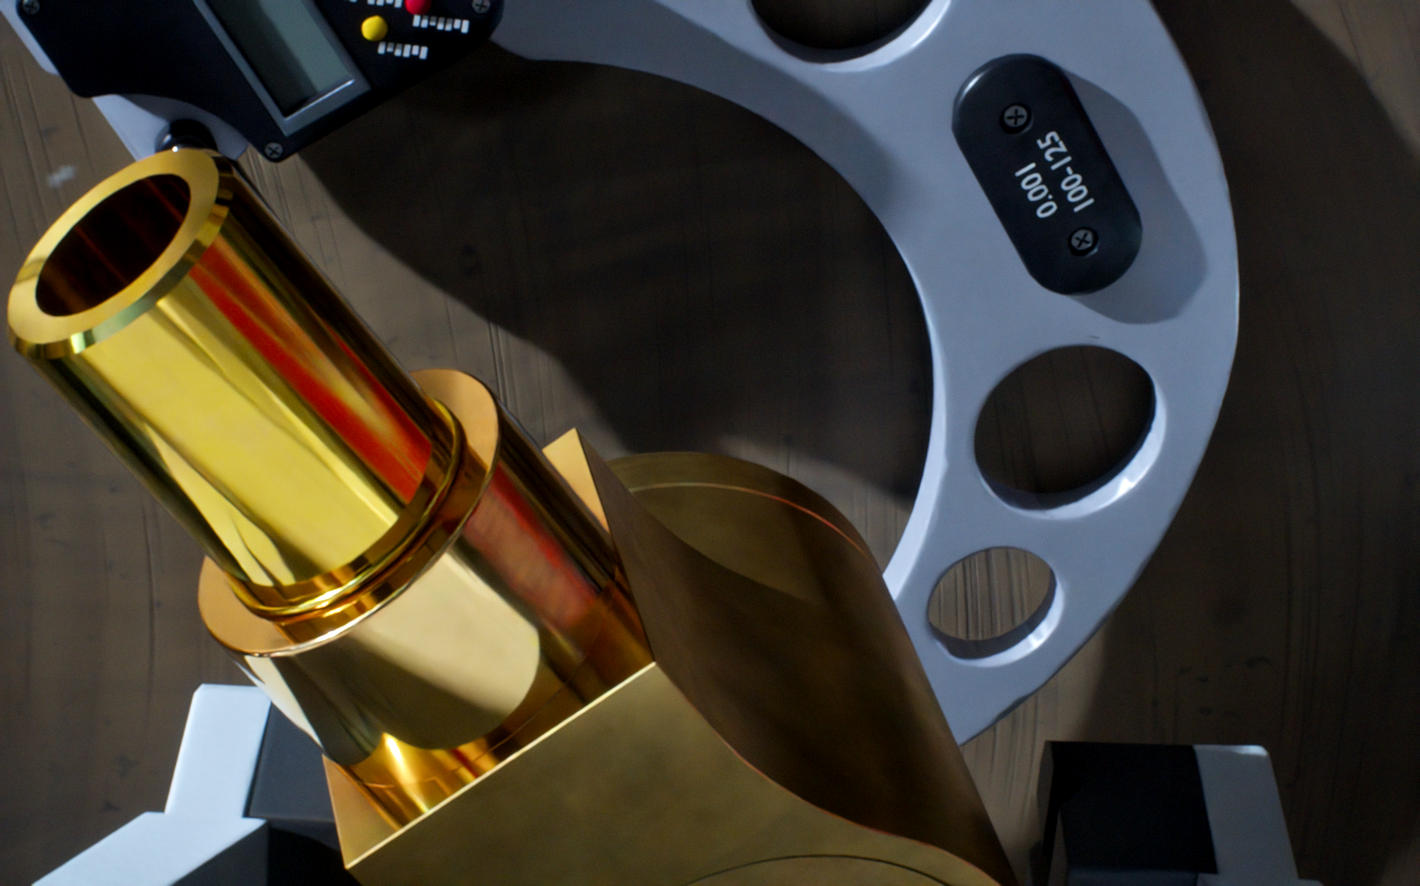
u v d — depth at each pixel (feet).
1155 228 1.845
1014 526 1.920
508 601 0.666
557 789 0.677
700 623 0.723
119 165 1.783
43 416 1.855
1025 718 2.054
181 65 1.656
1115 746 0.780
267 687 0.676
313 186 1.805
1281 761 2.098
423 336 1.861
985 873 0.712
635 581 0.694
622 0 1.726
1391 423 1.978
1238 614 2.035
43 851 2.006
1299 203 1.893
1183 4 1.819
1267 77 1.849
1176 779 0.770
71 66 1.646
